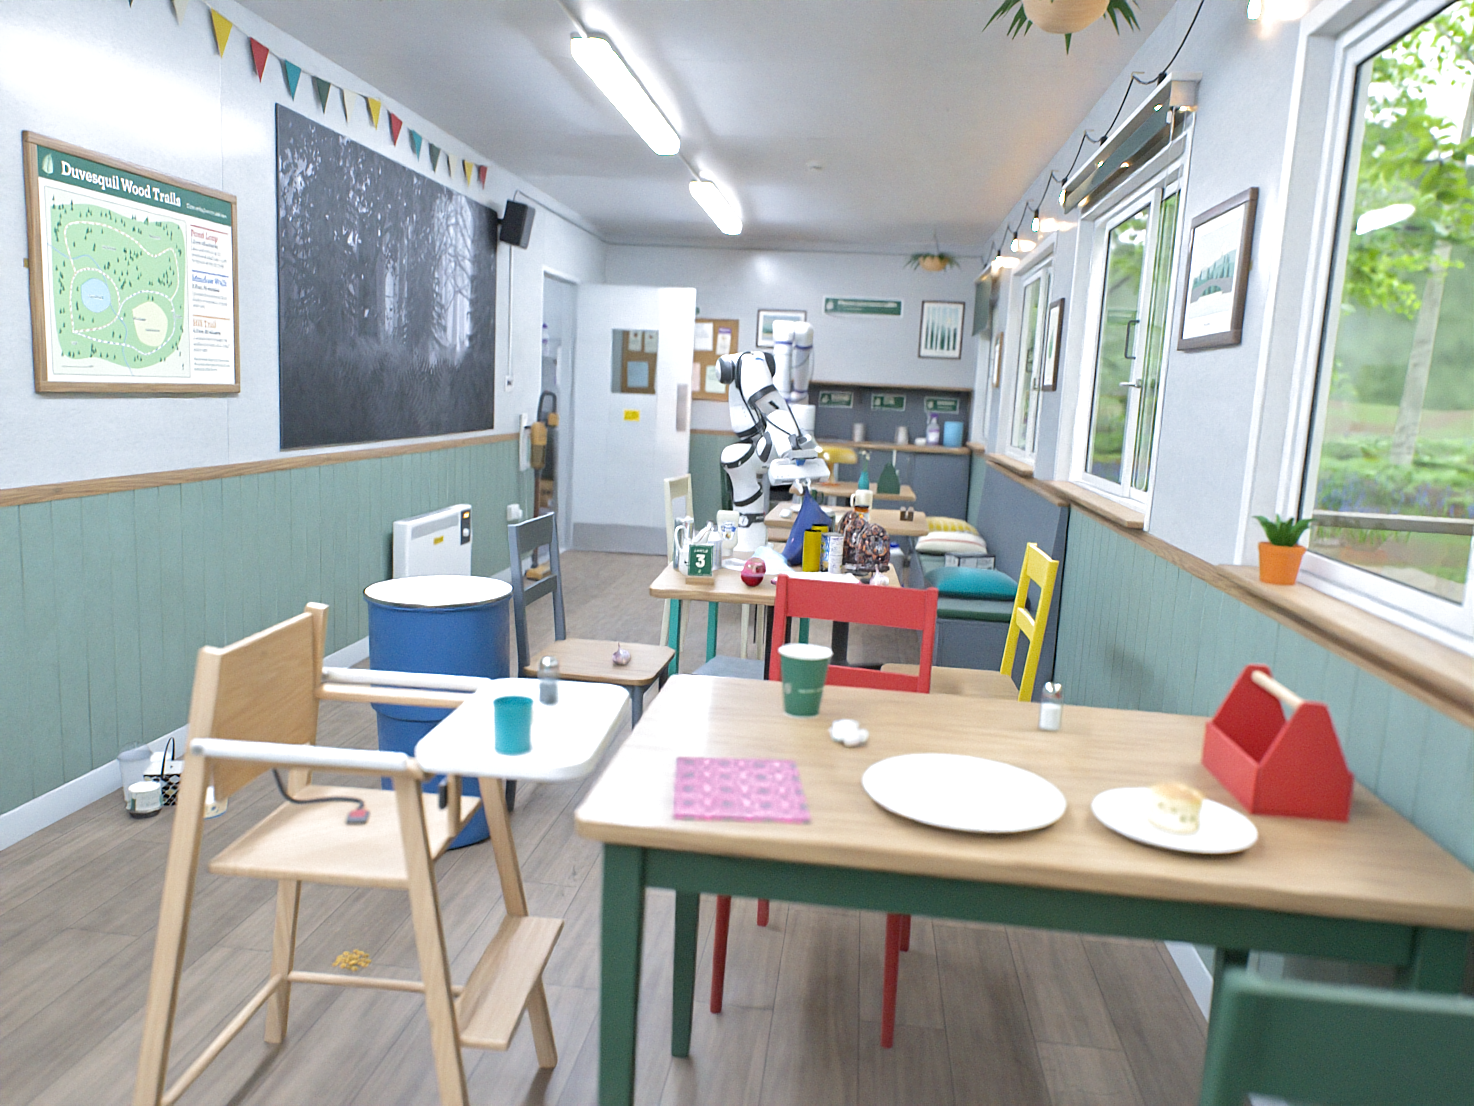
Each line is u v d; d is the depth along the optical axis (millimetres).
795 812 1398
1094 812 1458
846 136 5016
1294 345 2222
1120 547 3357
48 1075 1946
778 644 2496
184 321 3399
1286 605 1920
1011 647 3322
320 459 4330
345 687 1910
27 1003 2158
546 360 8903
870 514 4931
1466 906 1233
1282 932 1312
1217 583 2436
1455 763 1448
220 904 2590
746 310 8648
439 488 5583
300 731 1854
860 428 8456
